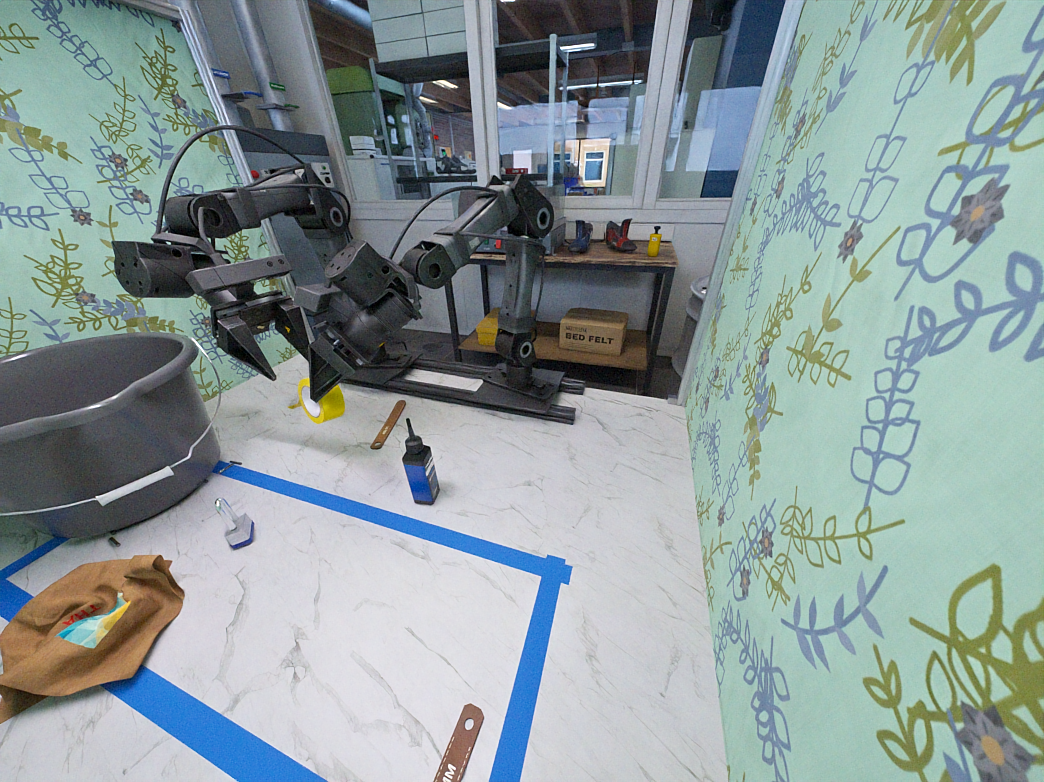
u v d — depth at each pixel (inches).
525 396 31.80
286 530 21.81
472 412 32.27
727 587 15.40
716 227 84.68
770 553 12.14
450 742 13.37
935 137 7.84
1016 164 5.97
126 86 26.47
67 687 14.68
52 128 23.56
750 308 18.46
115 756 13.35
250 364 21.11
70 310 25.57
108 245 26.87
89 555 20.63
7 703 14.72
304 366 41.01
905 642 6.56
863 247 9.77
